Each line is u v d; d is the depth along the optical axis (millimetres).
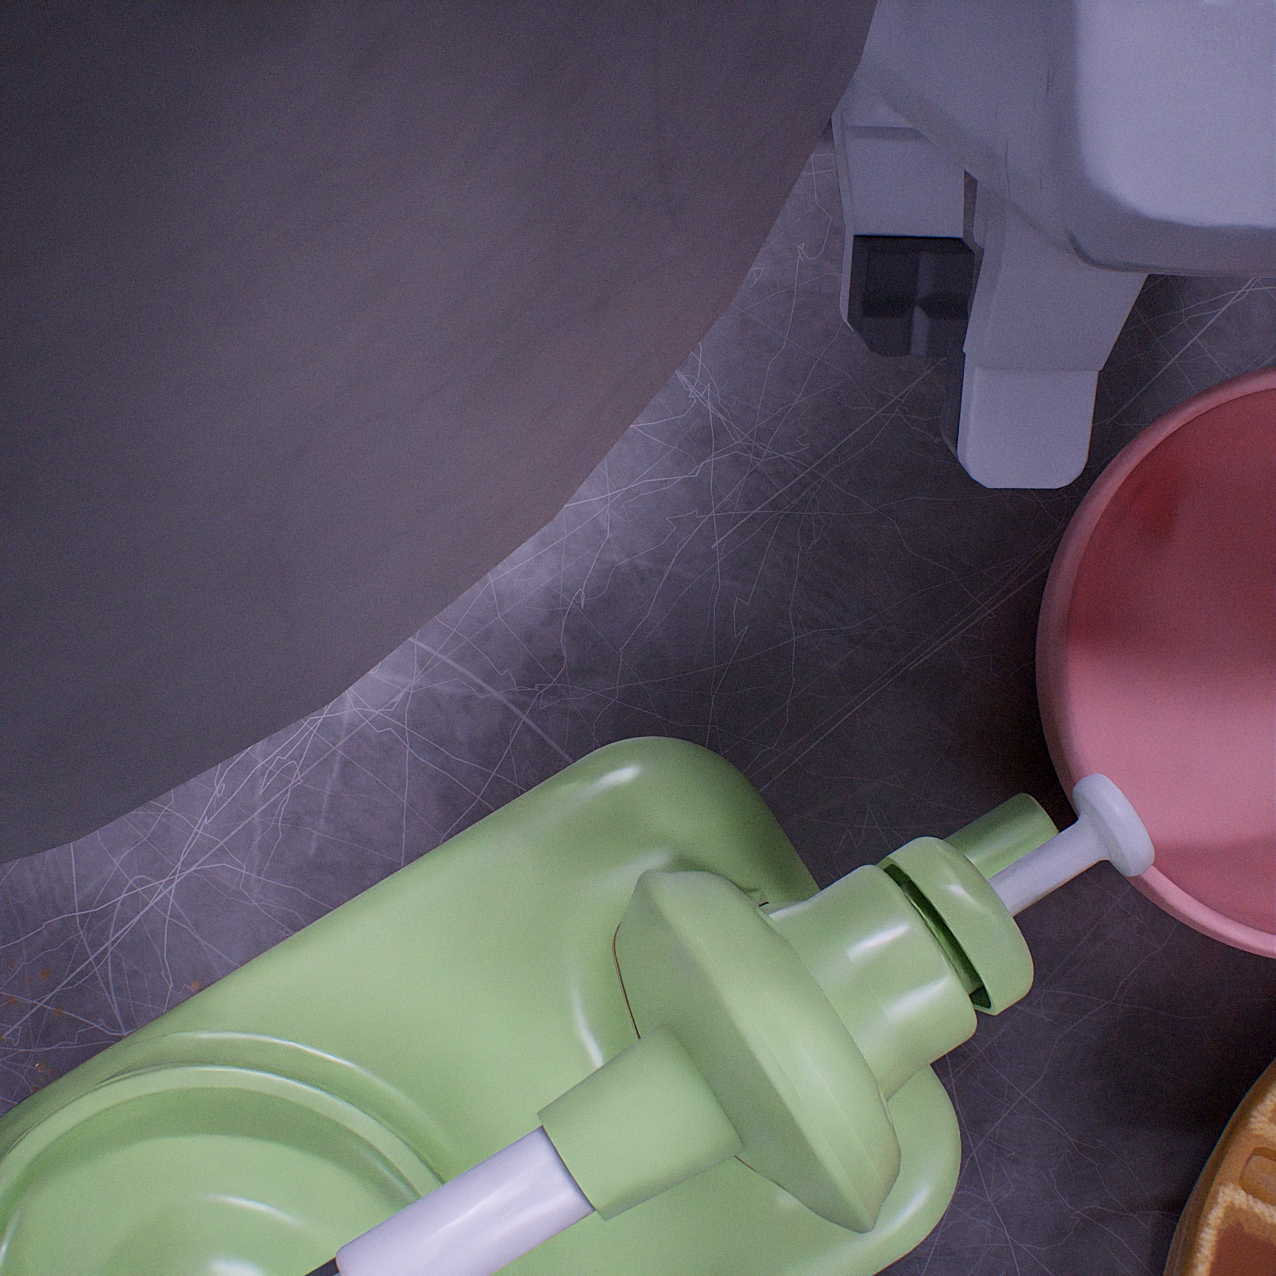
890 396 599
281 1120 526
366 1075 533
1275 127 292
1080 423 372
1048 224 307
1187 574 578
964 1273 579
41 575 128
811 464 597
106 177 107
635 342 152
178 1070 512
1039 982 586
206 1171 523
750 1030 398
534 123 128
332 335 127
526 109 126
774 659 592
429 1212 421
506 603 591
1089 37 287
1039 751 591
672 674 591
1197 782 573
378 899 540
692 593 593
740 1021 398
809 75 155
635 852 540
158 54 104
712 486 595
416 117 119
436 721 588
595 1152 417
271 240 118
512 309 137
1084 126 291
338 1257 422
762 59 146
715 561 594
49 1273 520
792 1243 533
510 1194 420
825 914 424
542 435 149
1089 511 538
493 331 137
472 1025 535
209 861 583
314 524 139
